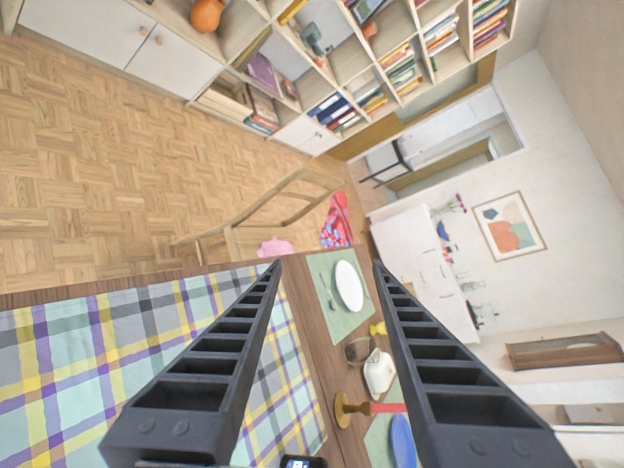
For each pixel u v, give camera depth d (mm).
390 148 4929
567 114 2829
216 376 108
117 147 1313
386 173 5254
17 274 886
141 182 1349
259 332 138
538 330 2911
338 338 892
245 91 2067
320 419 695
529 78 2987
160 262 1283
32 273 915
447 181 3416
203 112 1907
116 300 425
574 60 2385
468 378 110
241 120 2095
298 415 640
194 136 1758
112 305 419
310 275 895
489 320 3208
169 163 1525
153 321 458
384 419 945
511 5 1869
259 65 1815
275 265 193
